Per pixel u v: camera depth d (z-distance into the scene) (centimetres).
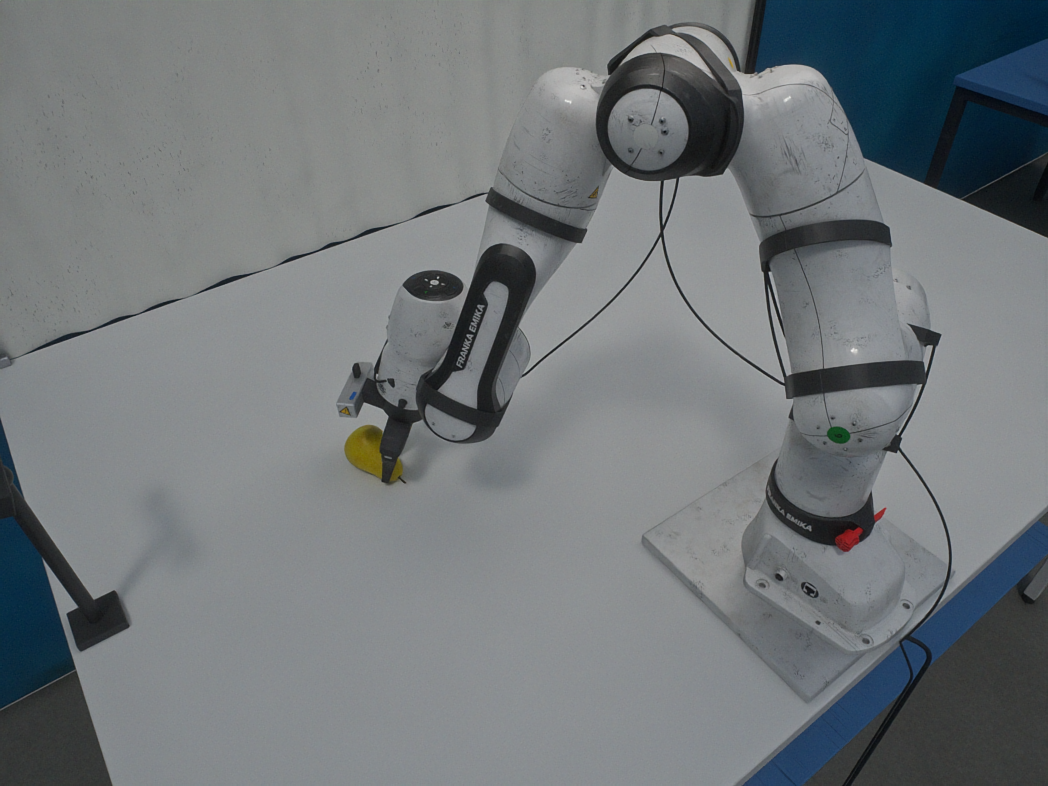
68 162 125.6
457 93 161.9
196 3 123.9
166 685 91.0
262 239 153.0
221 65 131.2
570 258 159.1
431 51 153.7
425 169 168.3
